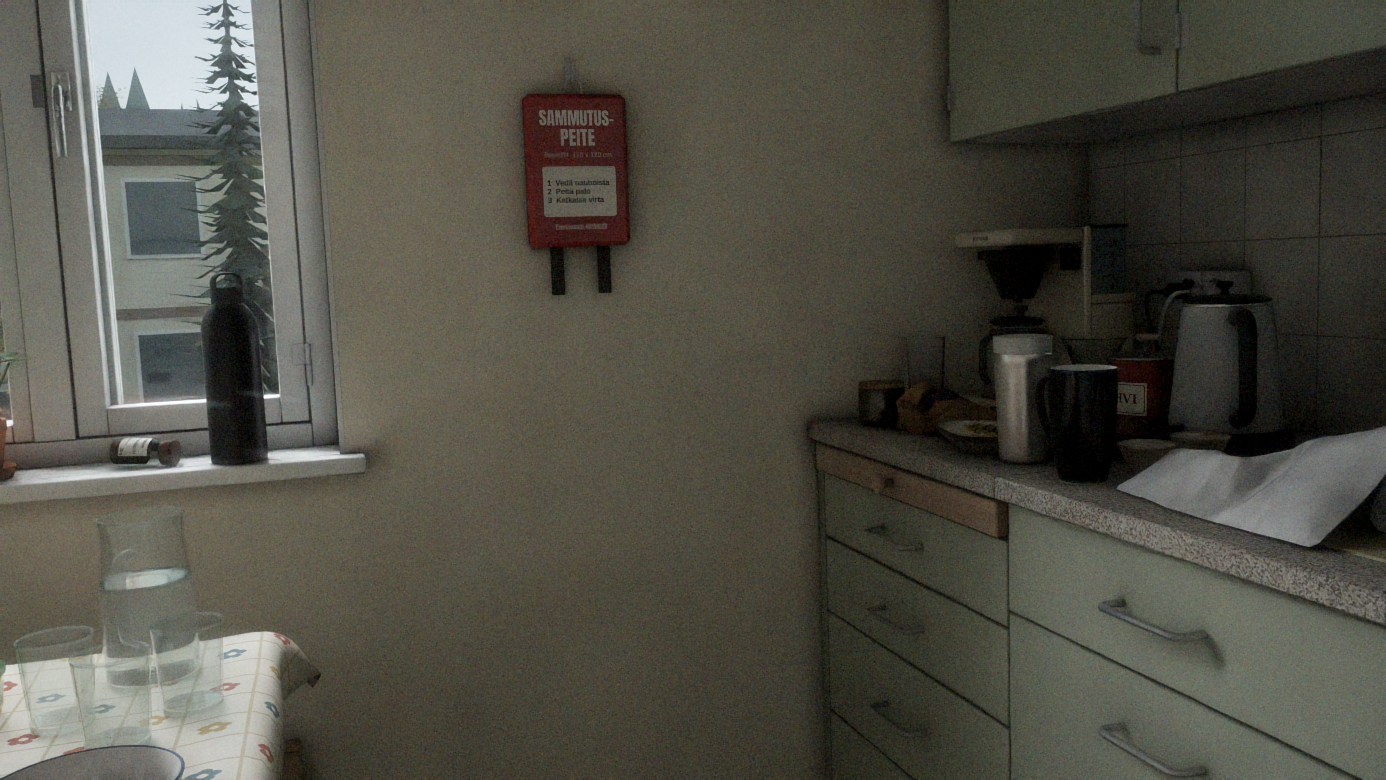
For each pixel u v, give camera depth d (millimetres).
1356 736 1020
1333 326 1732
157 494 1787
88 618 1772
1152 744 1283
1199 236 1984
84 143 1835
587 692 2032
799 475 2123
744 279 2057
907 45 2116
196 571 1814
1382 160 1633
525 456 1961
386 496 1895
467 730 1971
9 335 1818
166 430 1895
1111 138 2144
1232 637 1156
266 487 1836
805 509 2133
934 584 1736
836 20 2069
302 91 1913
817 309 2106
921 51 2126
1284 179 1801
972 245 2037
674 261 2013
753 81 2030
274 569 1850
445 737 1960
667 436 2037
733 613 2106
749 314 2066
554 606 2000
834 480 2061
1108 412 1424
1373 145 1645
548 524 1984
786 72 2048
